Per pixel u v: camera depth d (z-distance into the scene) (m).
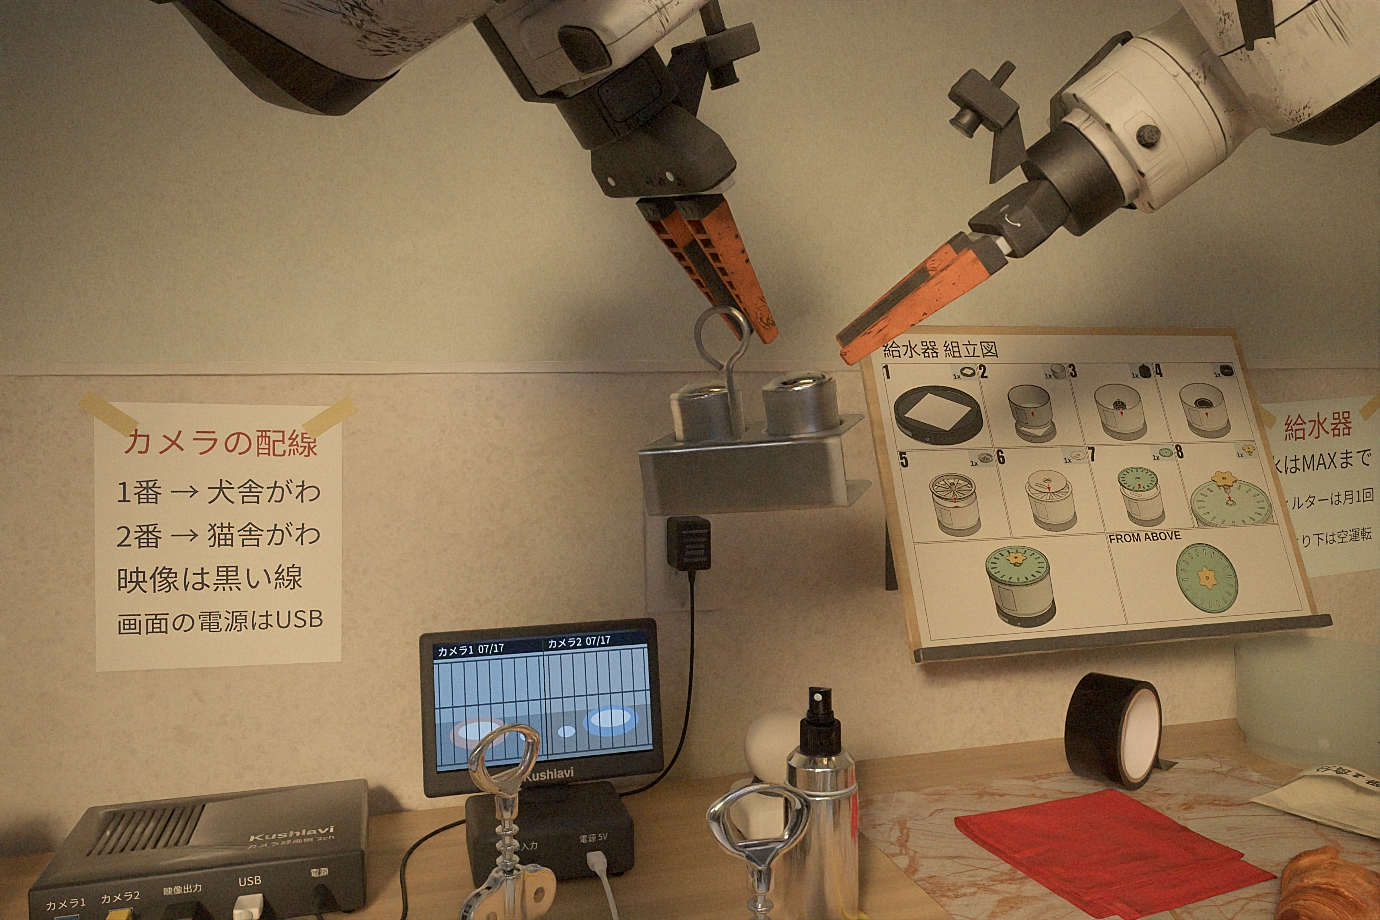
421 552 0.949
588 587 0.992
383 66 0.456
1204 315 1.162
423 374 0.940
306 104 0.451
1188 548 1.043
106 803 0.890
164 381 0.884
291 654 0.922
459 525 0.956
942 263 0.689
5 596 0.861
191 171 0.880
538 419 0.970
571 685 0.840
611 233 0.979
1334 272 1.206
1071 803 0.930
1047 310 1.108
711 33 0.595
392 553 0.942
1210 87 0.576
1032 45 1.086
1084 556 1.010
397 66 0.464
